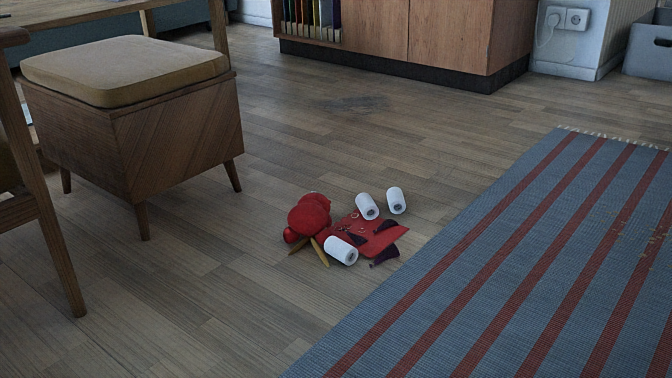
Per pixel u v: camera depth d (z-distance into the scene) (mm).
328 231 1310
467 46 2132
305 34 2734
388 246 1322
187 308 1152
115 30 2878
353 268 1251
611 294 1135
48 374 1007
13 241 1400
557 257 1252
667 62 2257
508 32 2173
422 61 2291
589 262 1231
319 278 1224
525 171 1622
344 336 1058
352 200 1520
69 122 1342
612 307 1101
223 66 1394
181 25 3176
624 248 1272
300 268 1258
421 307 1122
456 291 1161
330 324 1094
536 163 1665
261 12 3444
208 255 1316
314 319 1109
